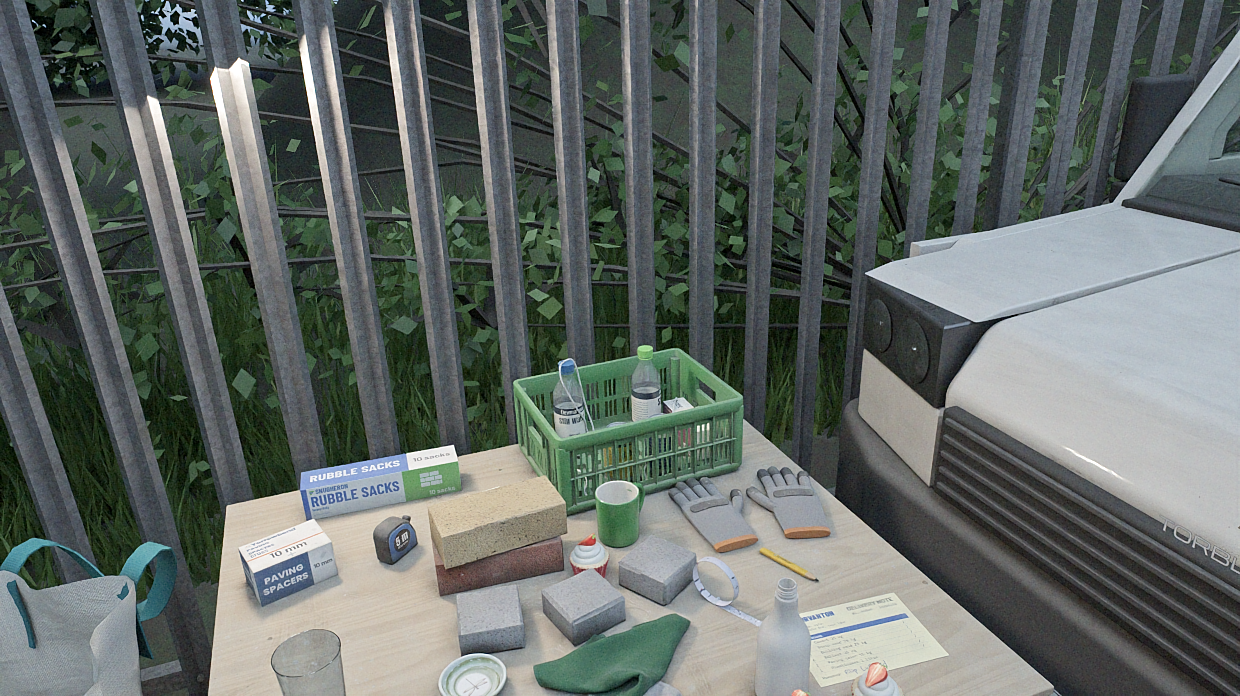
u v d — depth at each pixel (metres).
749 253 1.979
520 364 1.854
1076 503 1.311
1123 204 2.114
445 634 1.294
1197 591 1.139
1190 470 1.195
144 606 1.553
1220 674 1.131
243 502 1.663
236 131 1.483
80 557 1.504
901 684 1.172
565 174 1.731
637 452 1.597
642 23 1.683
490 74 1.616
